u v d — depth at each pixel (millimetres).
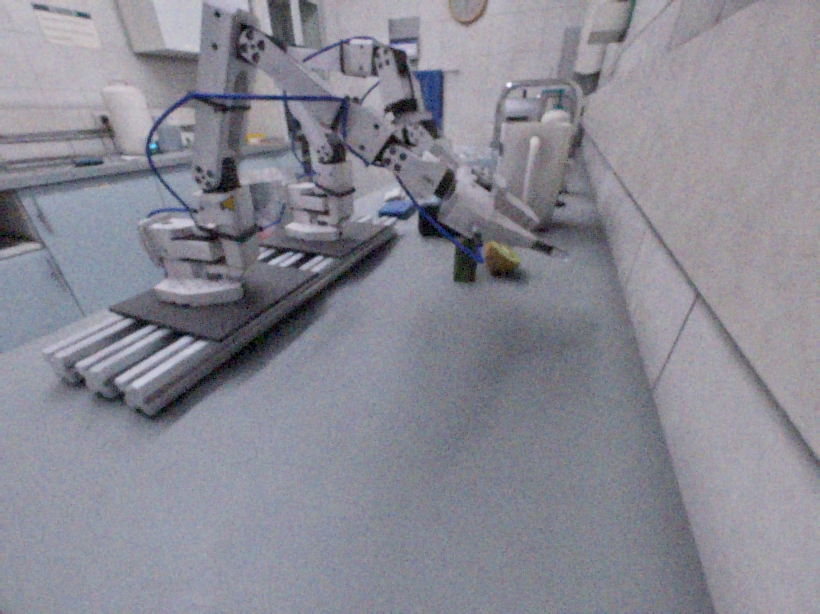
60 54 1929
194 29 2257
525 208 362
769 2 136
